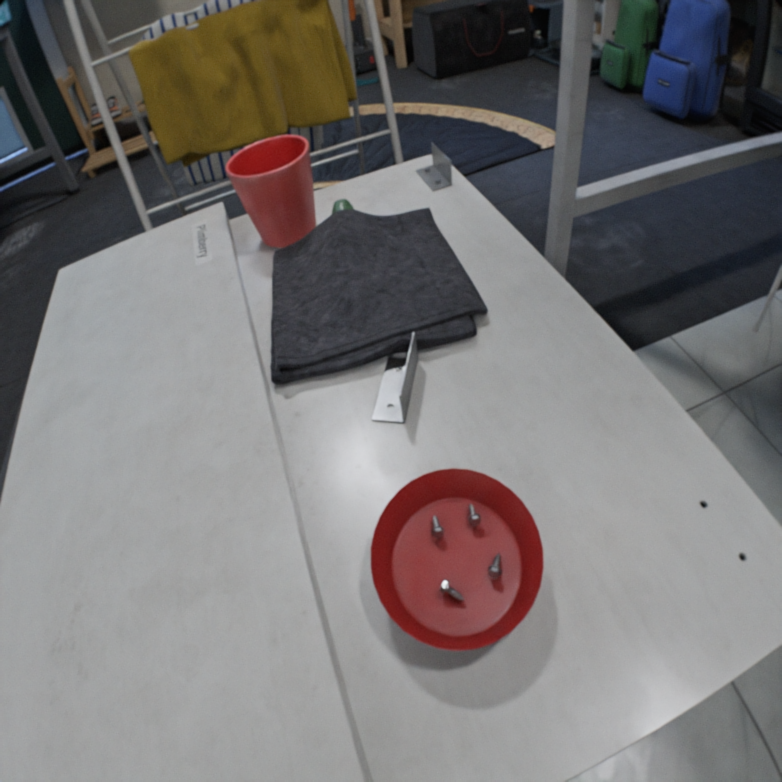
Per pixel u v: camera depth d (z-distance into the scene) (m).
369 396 0.407
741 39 1.536
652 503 0.308
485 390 0.392
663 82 1.432
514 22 1.981
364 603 0.297
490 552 0.293
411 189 0.633
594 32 2.071
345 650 0.281
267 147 0.578
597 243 1.103
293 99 0.822
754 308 0.897
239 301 0.481
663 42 1.431
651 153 1.362
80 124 2.014
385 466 0.360
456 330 0.425
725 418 0.751
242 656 0.261
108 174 1.996
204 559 0.303
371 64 2.274
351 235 0.507
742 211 1.116
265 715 0.240
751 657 0.238
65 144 2.268
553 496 0.323
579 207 0.843
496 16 1.946
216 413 0.385
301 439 0.389
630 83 1.672
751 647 0.241
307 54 0.778
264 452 0.352
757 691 0.502
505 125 1.603
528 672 0.258
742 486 0.303
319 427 0.394
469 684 0.259
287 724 0.236
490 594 0.277
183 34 0.689
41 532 0.335
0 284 1.509
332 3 2.284
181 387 0.412
